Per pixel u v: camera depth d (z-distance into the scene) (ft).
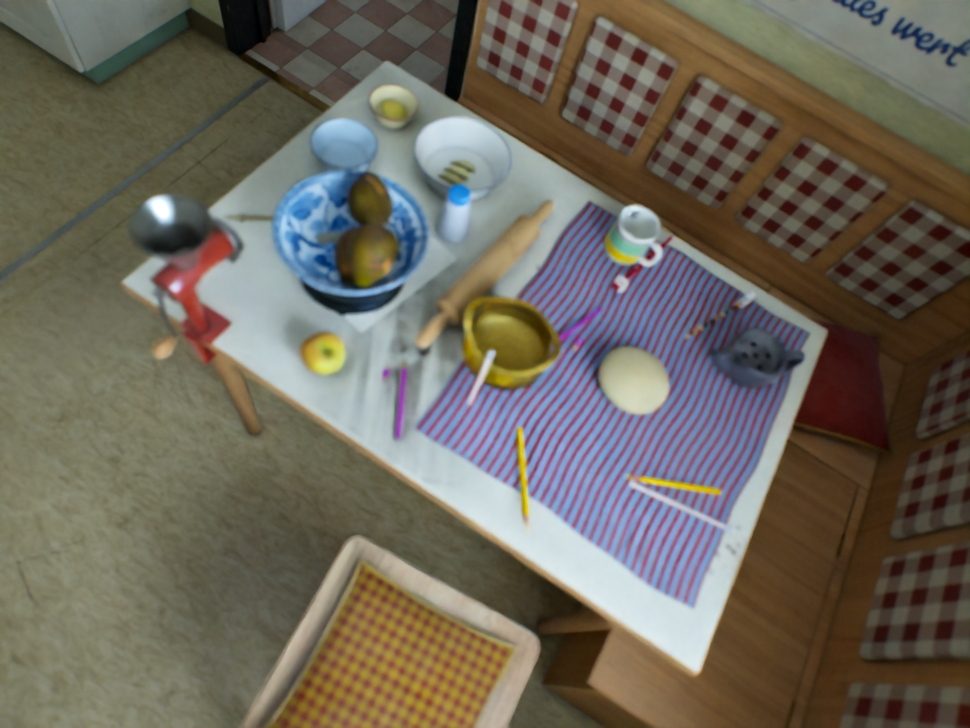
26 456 5.145
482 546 5.541
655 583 3.156
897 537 4.231
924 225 4.453
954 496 3.913
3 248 5.883
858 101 4.275
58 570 4.839
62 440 5.252
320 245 3.372
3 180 6.187
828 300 5.455
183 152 6.742
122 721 4.510
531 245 3.943
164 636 4.785
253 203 3.681
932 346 5.243
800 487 4.802
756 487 3.507
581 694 4.427
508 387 3.289
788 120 4.485
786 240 5.147
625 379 3.485
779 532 4.604
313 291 3.371
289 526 5.303
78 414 5.367
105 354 5.635
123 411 5.450
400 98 4.209
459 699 3.543
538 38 4.978
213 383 5.710
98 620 4.748
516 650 3.832
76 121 6.651
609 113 5.143
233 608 4.957
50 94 6.736
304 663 3.585
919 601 3.662
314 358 3.112
